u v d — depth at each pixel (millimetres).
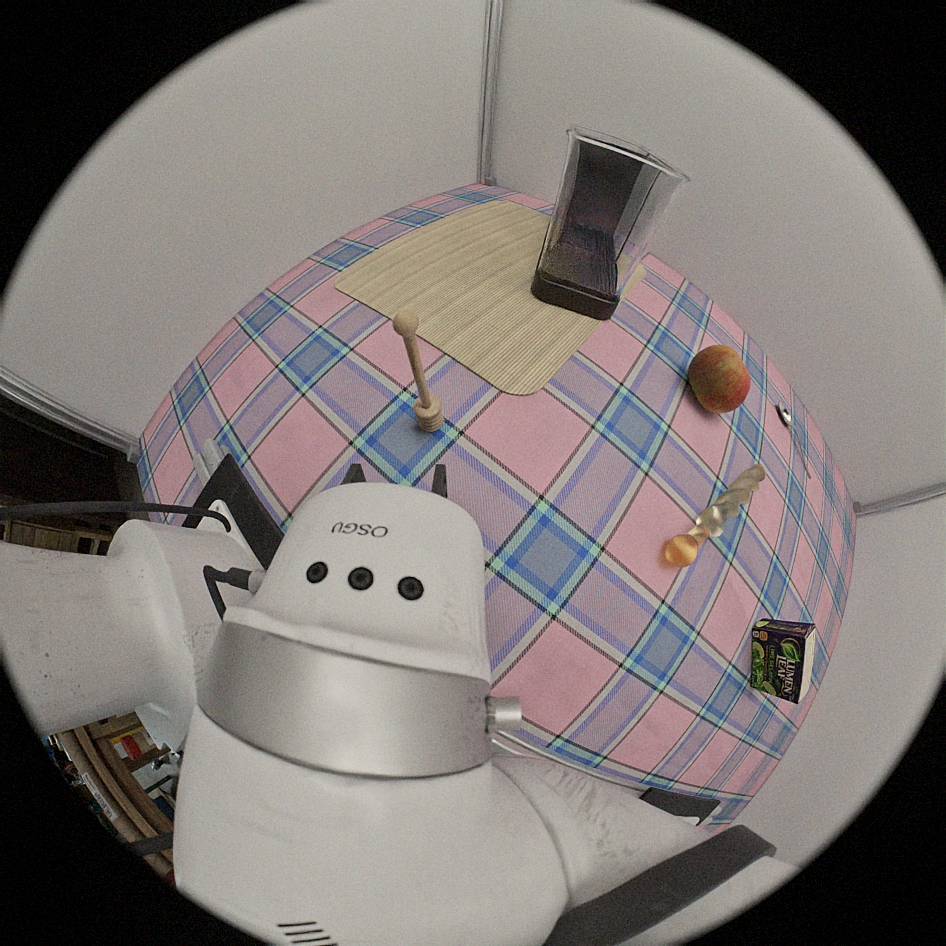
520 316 236
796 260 122
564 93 118
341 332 229
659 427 216
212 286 183
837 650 134
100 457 748
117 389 131
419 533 70
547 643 170
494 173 326
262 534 145
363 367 218
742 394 174
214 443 170
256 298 249
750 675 153
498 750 122
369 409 208
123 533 67
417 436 204
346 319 234
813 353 188
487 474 198
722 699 149
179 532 92
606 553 187
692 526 194
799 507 205
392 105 126
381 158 204
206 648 69
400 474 196
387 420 206
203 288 174
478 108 183
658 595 179
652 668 163
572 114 151
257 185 128
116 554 63
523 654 167
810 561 186
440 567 66
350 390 212
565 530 190
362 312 236
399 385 214
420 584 60
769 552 189
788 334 212
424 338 225
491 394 215
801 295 151
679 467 207
